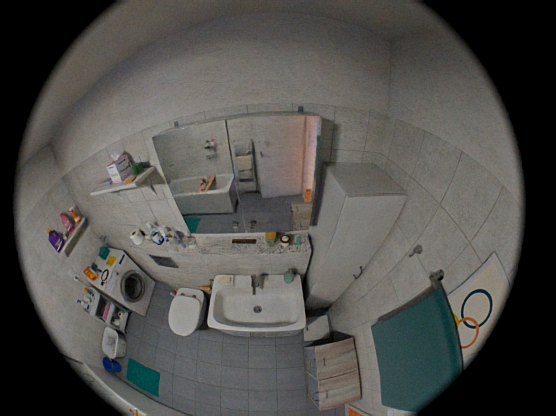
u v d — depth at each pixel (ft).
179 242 3.262
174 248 3.402
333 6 0.670
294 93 1.886
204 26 1.072
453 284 0.752
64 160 1.796
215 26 1.106
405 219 1.869
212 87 1.773
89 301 2.473
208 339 4.276
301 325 2.764
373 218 1.986
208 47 1.340
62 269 1.709
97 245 4.020
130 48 0.830
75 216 2.729
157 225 3.503
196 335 4.340
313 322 4.754
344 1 0.500
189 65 1.485
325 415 1.447
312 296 3.891
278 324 3.135
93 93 1.168
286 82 1.780
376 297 2.409
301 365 3.454
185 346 3.861
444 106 0.751
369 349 2.030
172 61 1.376
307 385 2.739
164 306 5.143
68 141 1.529
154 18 0.483
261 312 3.443
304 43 1.358
